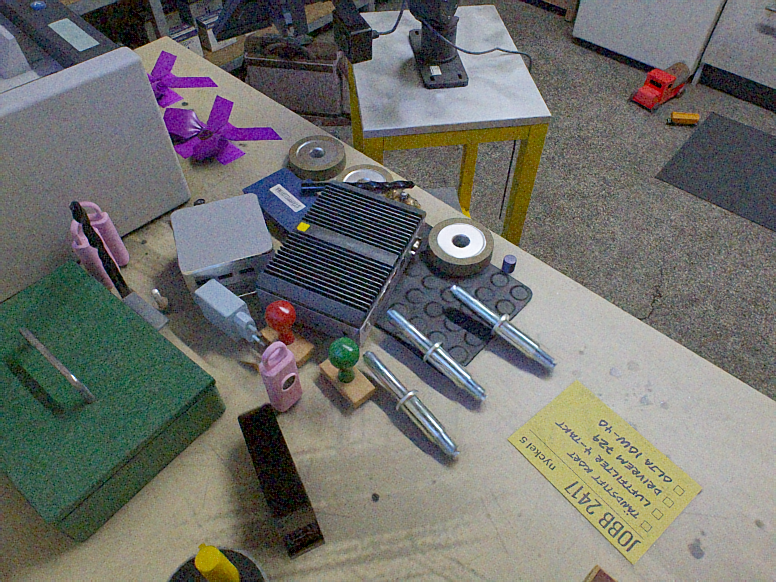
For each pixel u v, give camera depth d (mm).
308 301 599
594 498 523
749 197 1879
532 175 1010
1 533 506
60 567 488
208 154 812
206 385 527
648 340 633
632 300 1618
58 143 600
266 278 612
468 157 1410
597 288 1645
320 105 2127
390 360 617
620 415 576
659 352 623
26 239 635
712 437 562
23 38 722
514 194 1049
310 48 1996
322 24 2466
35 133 579
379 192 759
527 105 931
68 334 562
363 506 520
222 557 363
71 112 592
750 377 1462
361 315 587
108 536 504
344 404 584
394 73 992
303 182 774
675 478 535
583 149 2045
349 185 705
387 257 632
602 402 584
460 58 1004
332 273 623
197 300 626
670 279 1666
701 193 1891
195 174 810
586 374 606
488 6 1147
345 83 2180
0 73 668
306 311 610
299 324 647
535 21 2636
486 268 694
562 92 2272
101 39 654
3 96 561
